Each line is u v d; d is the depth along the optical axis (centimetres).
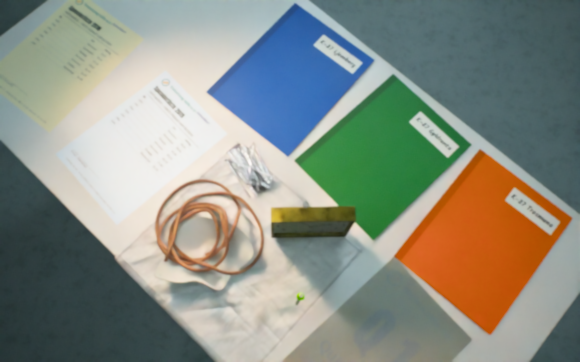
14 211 180.4
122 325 169.8
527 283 103.9
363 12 210.3
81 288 173.0
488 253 105.1
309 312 100.8
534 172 191.1
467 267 104.0
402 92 115.8
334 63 117.5
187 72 116.2
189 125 112.1
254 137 111.9
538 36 209.4
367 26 208.3
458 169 111.1
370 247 105.2
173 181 108.2
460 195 108.7
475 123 196.5
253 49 118.0
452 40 207.5
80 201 106.3
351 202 107.5
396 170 110.0
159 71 116.1
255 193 107.2
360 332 99.9
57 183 107.3
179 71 116.2
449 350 99.4
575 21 212.2
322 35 119.7
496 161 111.3
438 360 98.7
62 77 114.8
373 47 205.4
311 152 110.6
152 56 117.2
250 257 101.2
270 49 118.1
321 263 103.8
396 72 117.9
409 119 113.8
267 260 103.6
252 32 120.0
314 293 101.9
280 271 103.0
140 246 103.7
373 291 102.4
